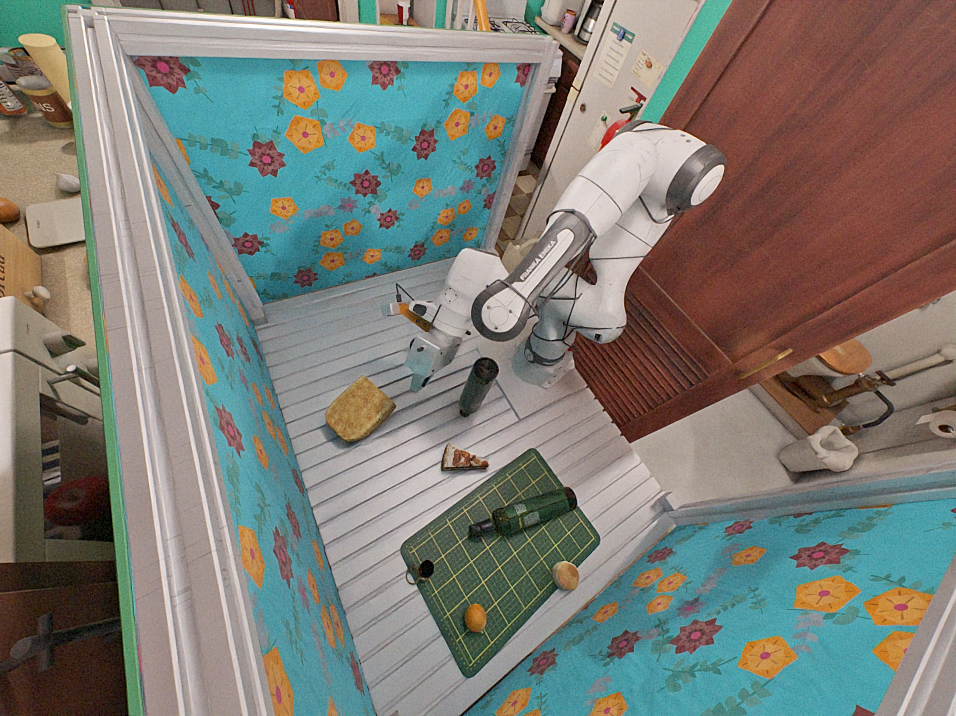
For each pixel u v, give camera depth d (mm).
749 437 2137
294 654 383
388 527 824
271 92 659
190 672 188
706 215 1043
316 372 985
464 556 822
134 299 290
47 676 284
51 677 286
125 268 300
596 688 539
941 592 330
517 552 850
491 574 815
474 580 802
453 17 2339
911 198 713
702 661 470
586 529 911
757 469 2028
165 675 180
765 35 810
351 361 1025
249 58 607
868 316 819
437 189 1039
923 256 725
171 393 250
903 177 712
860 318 831
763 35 813
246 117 671
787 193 871
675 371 1317
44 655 251
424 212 1087
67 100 1027
